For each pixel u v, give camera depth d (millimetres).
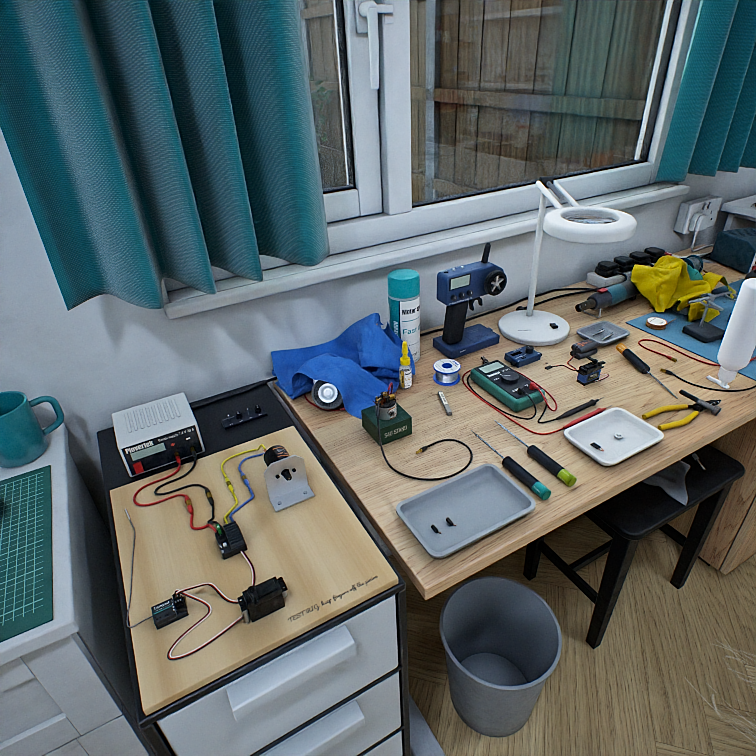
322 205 845
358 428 910
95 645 678
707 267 1460
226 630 583
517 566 1517
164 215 755
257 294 955
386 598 644
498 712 1057
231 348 1011
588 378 984
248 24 694
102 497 1022
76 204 720
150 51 602
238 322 993
